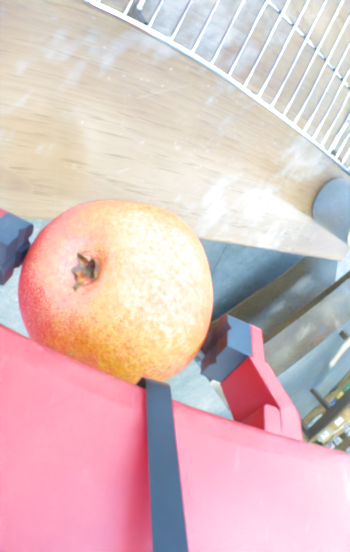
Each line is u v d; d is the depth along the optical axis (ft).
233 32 0.548
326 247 1.224
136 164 0.650
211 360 0.339
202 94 0.613
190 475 0.170
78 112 0.529
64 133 0.542
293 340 5.702
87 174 0.614
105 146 0.595
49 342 0.291
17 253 0.327
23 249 0.335
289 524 0.165
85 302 0.272
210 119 0.659
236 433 0.207
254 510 0.166
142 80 0.543
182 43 0.526
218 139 0.700
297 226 1.042
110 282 0.271
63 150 0.561
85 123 0.548
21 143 0.515
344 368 16.784
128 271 0.271
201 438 0.192
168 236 0.301
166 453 0.165
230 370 0.336
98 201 0.329
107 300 0.267
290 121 0.640
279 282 5.975
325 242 1.197
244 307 5.906
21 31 0.398
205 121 0.657
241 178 0.803
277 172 0.847
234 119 0.684
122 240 0.281
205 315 0.320
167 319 0.278
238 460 0.189
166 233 0.302
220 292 6.181
